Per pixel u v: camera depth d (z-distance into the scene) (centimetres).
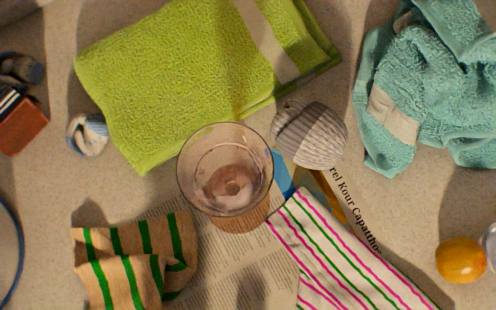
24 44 103.1
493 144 100.0
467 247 93.4
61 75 102.3
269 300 97.2
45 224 98.9
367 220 99.0
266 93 99.3
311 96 101.9
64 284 97.5
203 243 98.4
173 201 99.4
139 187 99.7
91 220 99.0
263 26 101.2
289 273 97.8
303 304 96.2
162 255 95.2
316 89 102.1
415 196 99.6
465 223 99.0
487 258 95.3
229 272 97.8
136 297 95.2
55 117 101.3
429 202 99.5
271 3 101.7
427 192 99.7
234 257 98.1
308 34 100.7
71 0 104.2
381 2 104.2
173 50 100.5
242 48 100.3
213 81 99.8
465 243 93.8
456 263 93.5
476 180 100.0
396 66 96.1
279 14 101.5
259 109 101.6
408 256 98.2
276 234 98.5
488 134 97.7
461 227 98.9
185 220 98.2
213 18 101.3
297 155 95.9
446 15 95.3
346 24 103.6
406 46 96.5
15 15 102.3
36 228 98.8
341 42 103.2
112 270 96.5
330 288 96.7
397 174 100.1
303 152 95.4
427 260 98.2
